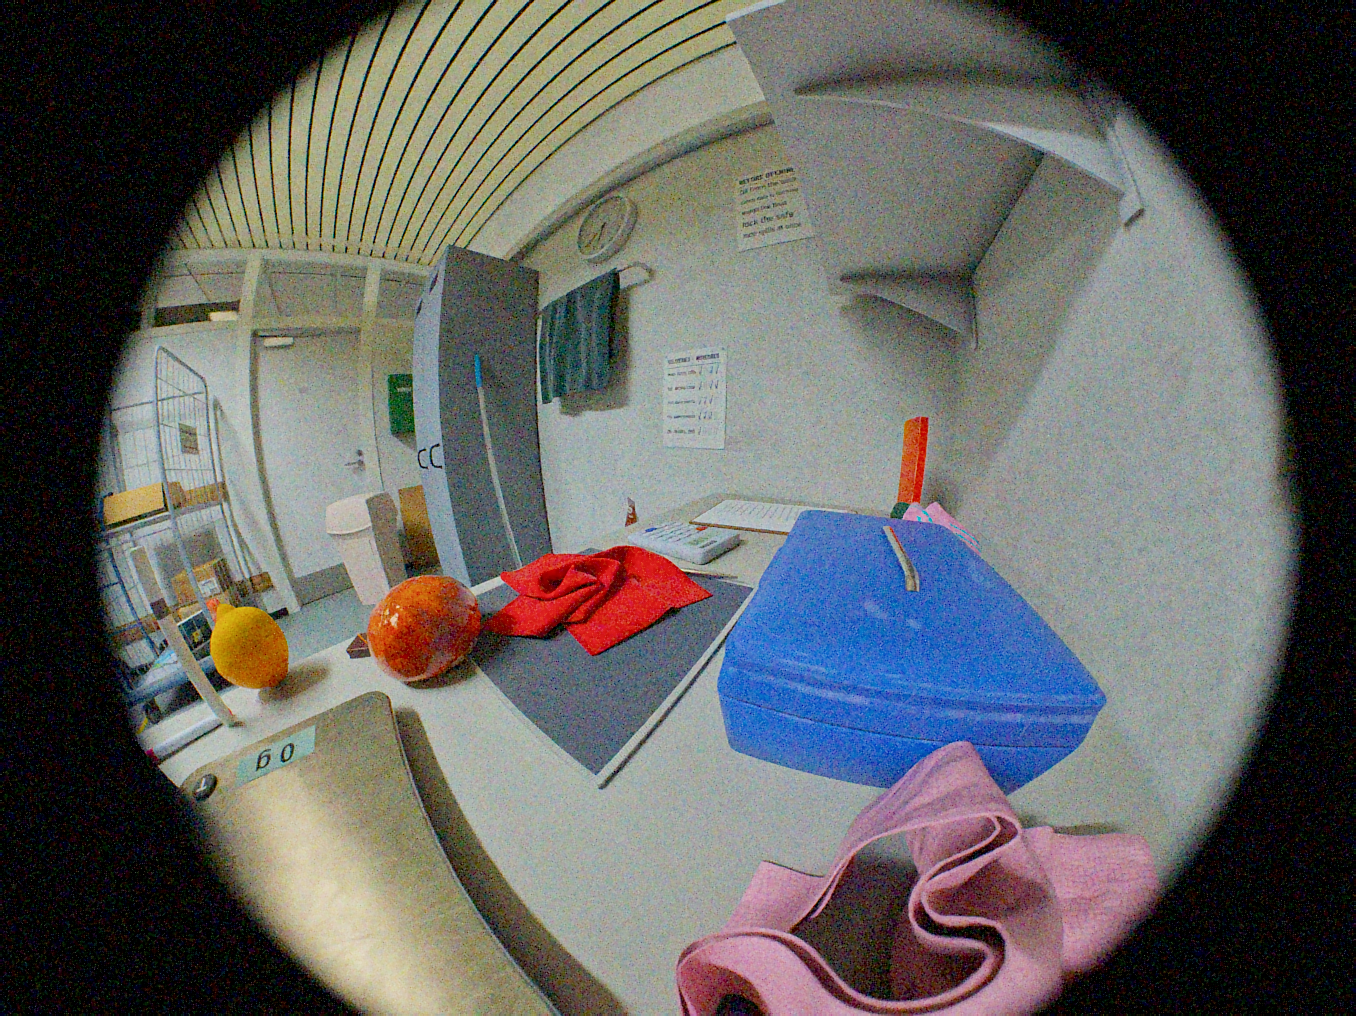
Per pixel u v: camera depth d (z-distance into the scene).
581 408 1.062
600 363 0.848
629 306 0.841
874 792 0.092
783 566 0.166
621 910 0.050
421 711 0.121
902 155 0.137
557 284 0.975
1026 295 0.182
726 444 0.813
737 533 0.419
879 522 0.248
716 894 0.058
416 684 0.140
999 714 0.059
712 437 0.825
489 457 0.953
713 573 0.313
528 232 0.992
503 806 0.083
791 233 0.544
